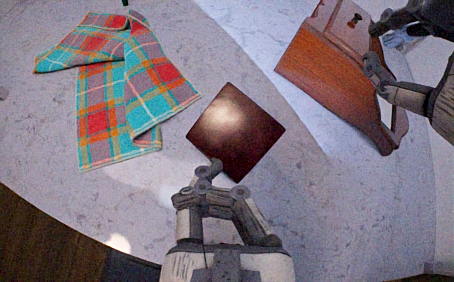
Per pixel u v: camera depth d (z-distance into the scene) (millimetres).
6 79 246
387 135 282
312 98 339
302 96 336
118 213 221
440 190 314
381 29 127
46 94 255
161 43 328
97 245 767
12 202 708
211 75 318
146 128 249
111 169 239
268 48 366
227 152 246
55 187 212
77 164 230
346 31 237
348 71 243
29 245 658
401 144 352
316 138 310
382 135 287
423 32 96
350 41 228
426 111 84
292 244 243
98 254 752
